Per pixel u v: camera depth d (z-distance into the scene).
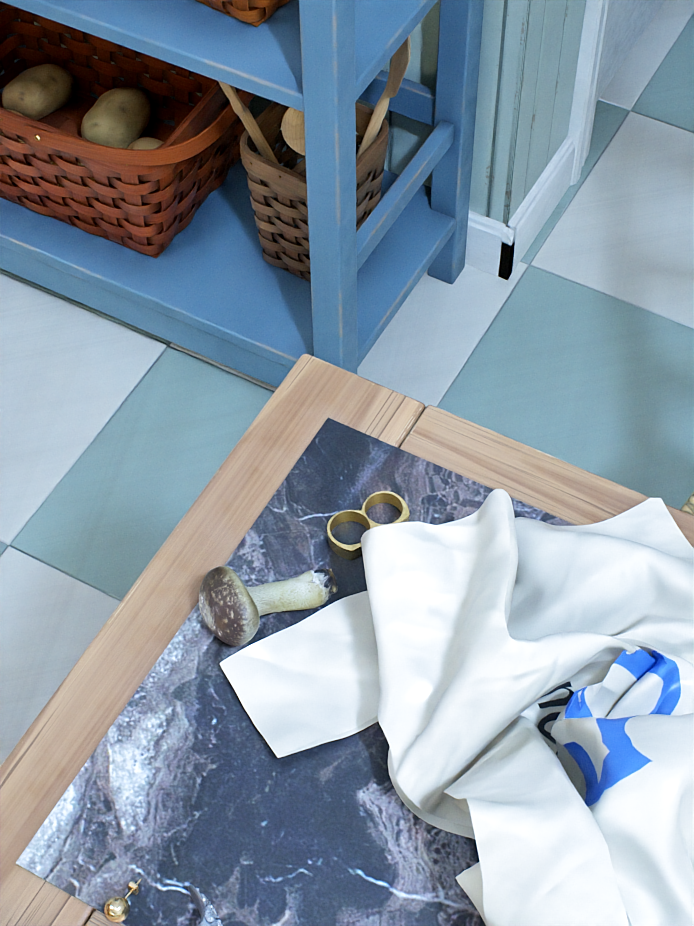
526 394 1.713
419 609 0.637
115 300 1.700
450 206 1.707
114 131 1.744
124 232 1.665
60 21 1.387
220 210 1.728
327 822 0.630
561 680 0.606
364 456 0.737
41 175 1.654
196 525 0.716
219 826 0.629
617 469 1.653
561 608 0.650
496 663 0.591
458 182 1.674
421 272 1.682
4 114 1.581
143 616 0.688
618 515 0.715
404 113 1.650
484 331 1.767
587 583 0.648
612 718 0.614
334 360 1.565
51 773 0.644
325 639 0.673
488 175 1.718
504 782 0.579
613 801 0.556
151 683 0.667
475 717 0.600
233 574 0.663
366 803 0.635
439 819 0.628
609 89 2.004
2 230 1.714
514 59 1.575
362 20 1.360
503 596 0.602
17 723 1.485
